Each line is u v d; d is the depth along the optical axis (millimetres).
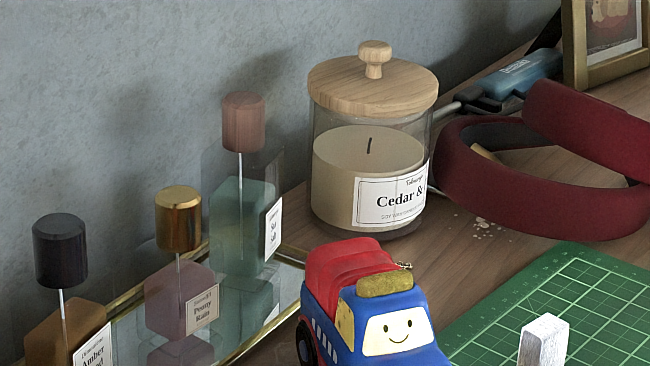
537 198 762
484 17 1098
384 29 940
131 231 737
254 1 777
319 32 858
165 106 729
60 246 539
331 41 876
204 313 636
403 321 560
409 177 754
